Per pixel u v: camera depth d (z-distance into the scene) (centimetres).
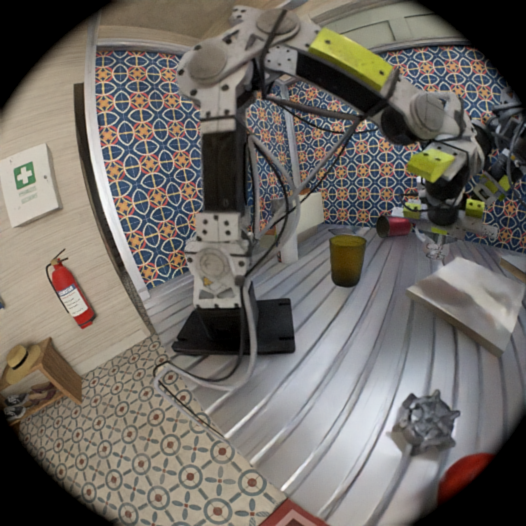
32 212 51.1
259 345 24.5
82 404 65.2
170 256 52.3
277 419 15.2
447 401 10.7
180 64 11.3
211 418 15.8
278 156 77.6
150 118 36.9
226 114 13.9
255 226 25.5
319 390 18.5
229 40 9.9
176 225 51.8
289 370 20.9
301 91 64.4
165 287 49.4
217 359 24.1
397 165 54.5
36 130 41.9
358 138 60.1
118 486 28.2
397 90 10.5
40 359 50.0
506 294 17.0
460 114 9.1
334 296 33.8
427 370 16.0
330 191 80.5
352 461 9.5
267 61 14.5
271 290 40.9
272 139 72.4
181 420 68.3
